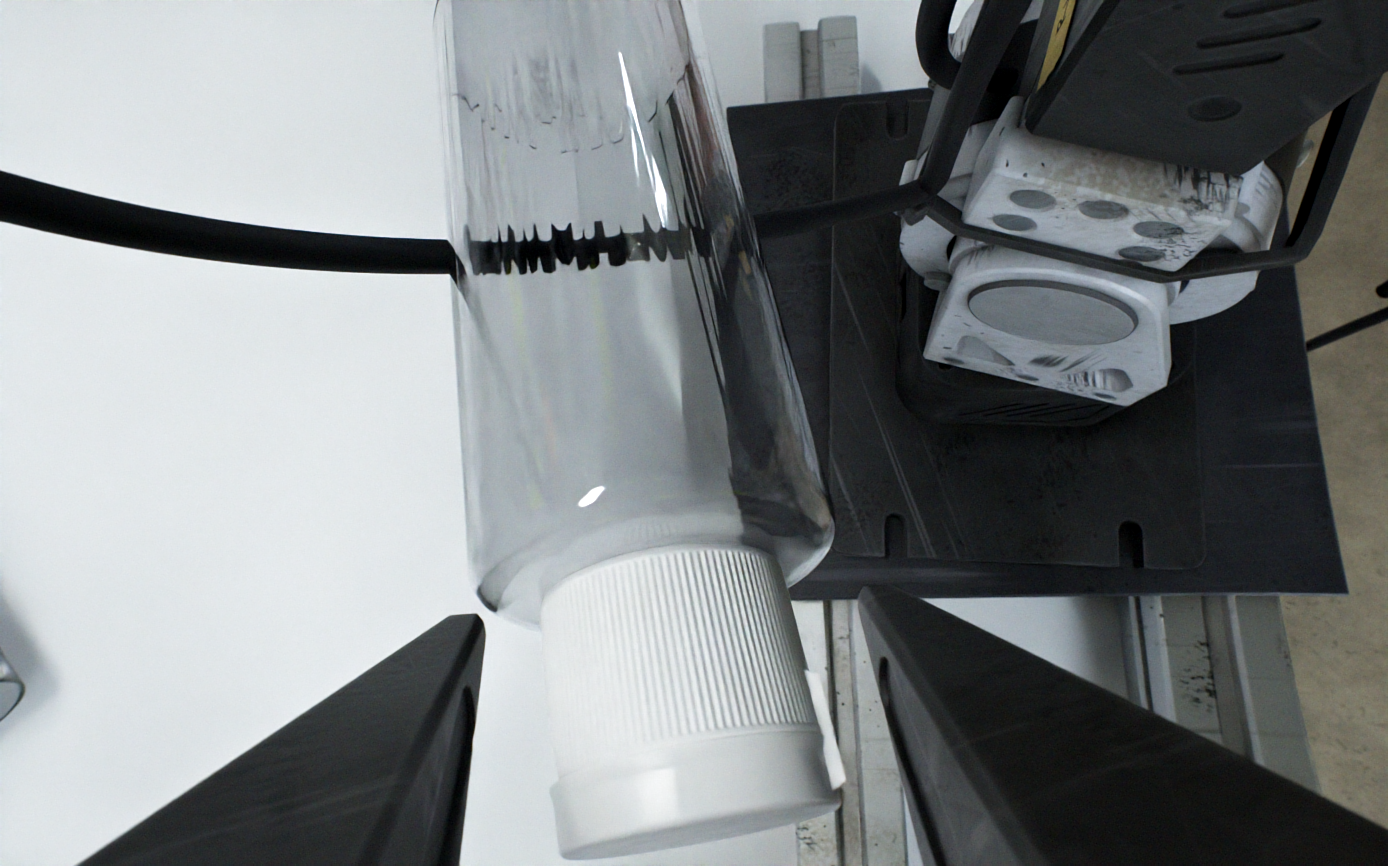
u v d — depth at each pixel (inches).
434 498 16.06
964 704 2.95
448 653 3.60
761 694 3.08
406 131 17.39
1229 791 2.46
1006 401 11.36
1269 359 12.78
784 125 14.38
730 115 14.54
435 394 16.40
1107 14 4.86
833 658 13.40
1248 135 5.52
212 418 16.93
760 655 3.17
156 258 17.67
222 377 17.04
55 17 18.84
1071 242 6.98
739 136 14.46
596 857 3.42
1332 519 12.34
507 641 15.45
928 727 3.00
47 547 16.93
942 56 5.79
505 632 15.48
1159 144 5.82
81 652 16.49
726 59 16.71
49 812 16.06
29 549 16.97
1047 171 6.25
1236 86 5.14
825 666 13.13
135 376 17.29
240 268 17.38
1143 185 6.19
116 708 16.22
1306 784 12.09
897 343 12.98
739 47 16.71
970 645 3.36
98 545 16.80
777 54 14.86
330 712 3.20
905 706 3.28
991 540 12.54
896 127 14.12
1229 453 12.64
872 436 13.01
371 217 17.18
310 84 17.85
